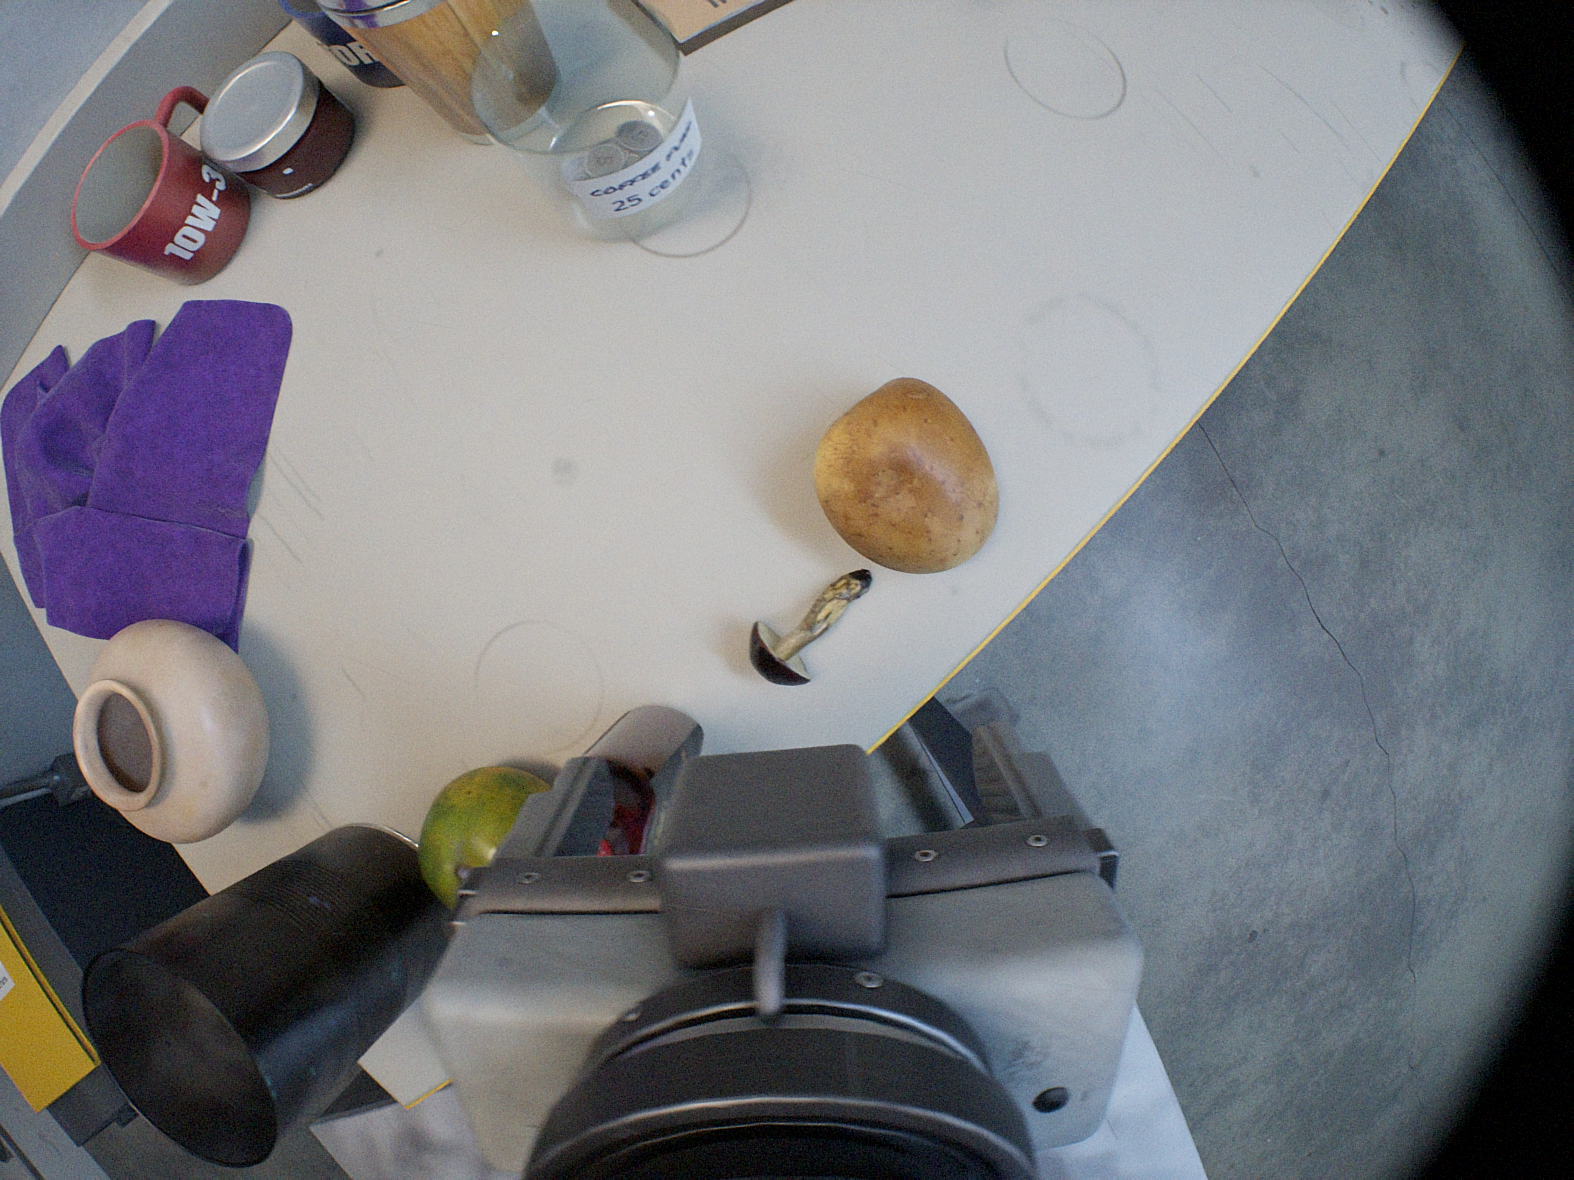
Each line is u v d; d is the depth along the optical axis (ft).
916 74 1.299
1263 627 3.949
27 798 3.245
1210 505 3.984
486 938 0.436
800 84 1.326
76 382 1.437
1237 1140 3.932
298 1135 4.774
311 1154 4.768
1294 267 1.213
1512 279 3.530
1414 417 3.753
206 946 0.873
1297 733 3.920
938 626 1.319
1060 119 1.268
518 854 0.616
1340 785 3.874
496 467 1.403
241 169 1.265
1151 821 4.051
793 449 1.342
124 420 1.360
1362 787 3.848
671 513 1.368
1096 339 1.275
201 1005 1.073
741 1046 0.289
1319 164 1.191
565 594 1.392
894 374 1.320
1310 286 3.844
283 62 1.211
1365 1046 3.794
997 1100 0.281
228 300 1.447
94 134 1.272
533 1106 0.394
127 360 1.460
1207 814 4.004
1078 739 4.104
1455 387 3.684
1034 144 1.277
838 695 1.340
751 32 1.334
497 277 1.399
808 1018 0.317
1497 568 3.656
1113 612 4.071
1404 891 3.781
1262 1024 3.932
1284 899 3.926
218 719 1.219
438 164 1.411
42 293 1.483
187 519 1.466
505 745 1.410
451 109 1.234
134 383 1.368
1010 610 1.305
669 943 0.394
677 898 0.383
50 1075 2.749
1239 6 1.195
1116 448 1.275
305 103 1.227
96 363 1.472
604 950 0.418
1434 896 3.735
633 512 1.376
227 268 1.473
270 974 0.906
